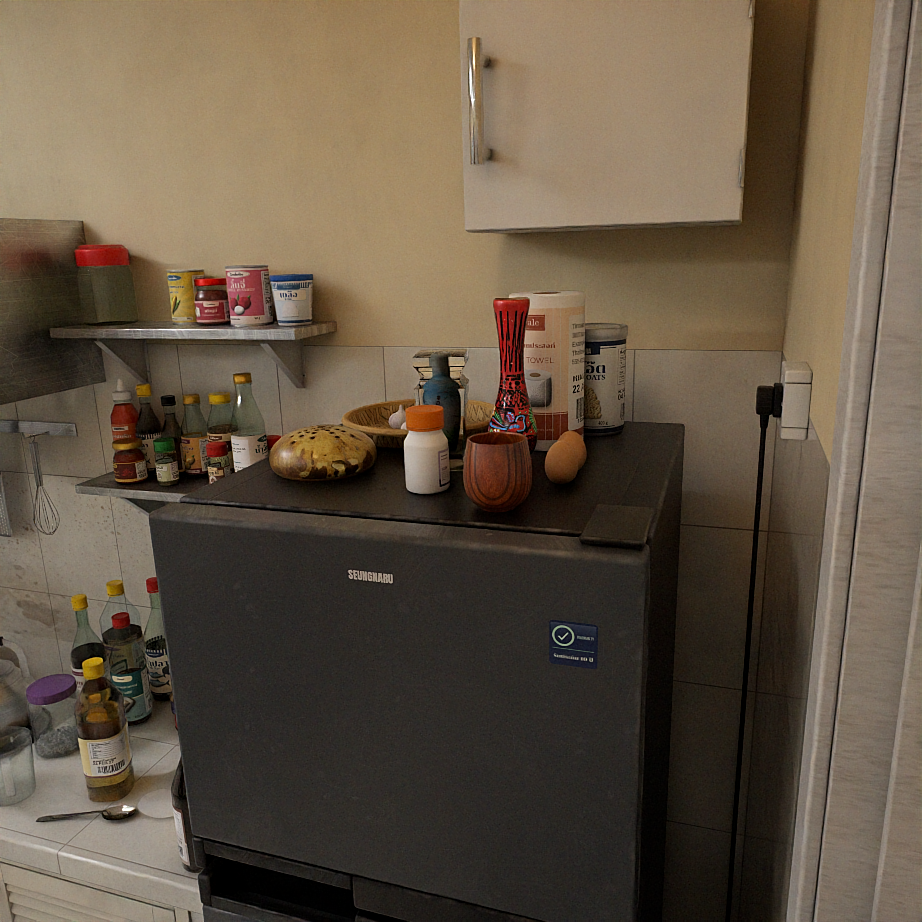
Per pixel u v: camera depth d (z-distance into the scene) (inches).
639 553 30.79
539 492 38.72
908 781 20.89
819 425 29.78
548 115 46.46
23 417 77.23
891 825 21.34
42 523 80.06
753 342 54.17
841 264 26.33
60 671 84.80
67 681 64.77
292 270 63.92
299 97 60.04
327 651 36.15
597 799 33.56
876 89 18.08
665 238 54.27
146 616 78.75
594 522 33.23
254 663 37.73
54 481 78.08
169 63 62.74
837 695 21.75
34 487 79.14
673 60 43.65
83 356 70.12
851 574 20.68
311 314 61.59
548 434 45.98
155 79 63.49
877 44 18.33
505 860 35.94
